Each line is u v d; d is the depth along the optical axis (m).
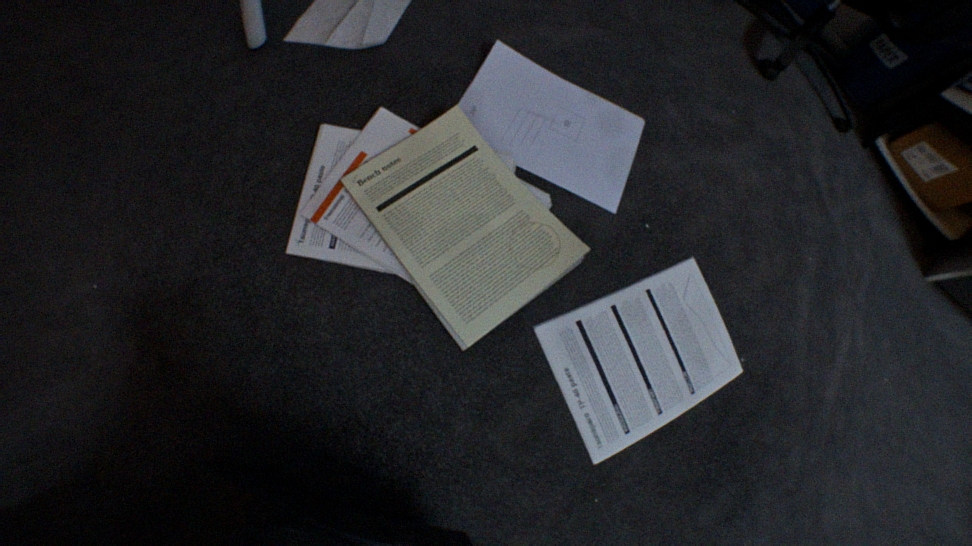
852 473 0.637
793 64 1.025
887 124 0.882
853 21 1.105
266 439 0.515
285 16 0.736
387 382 0.571
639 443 0.600
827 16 0.801
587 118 0.758
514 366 0.606
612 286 0.668
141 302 0.524
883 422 0.694
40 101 0.582
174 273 0.554
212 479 0.339
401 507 0.521
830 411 0.673
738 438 0.625
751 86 0.902
